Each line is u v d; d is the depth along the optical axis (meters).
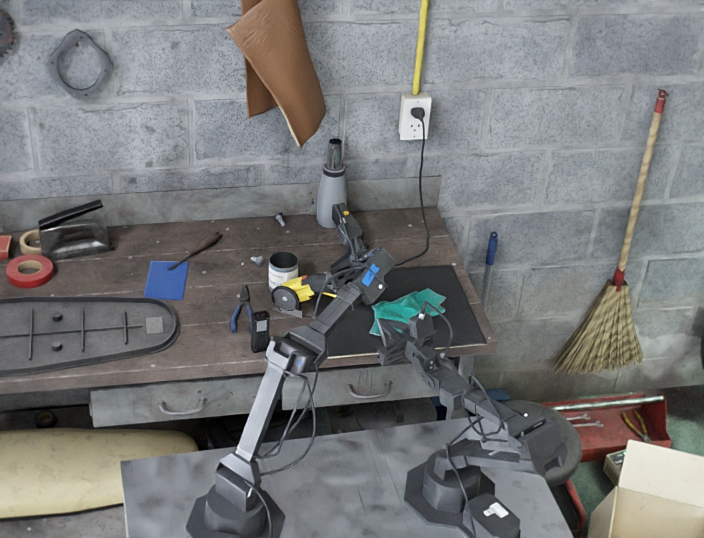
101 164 2.966
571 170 3.275
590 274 3.523
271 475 2.626
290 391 2.796
